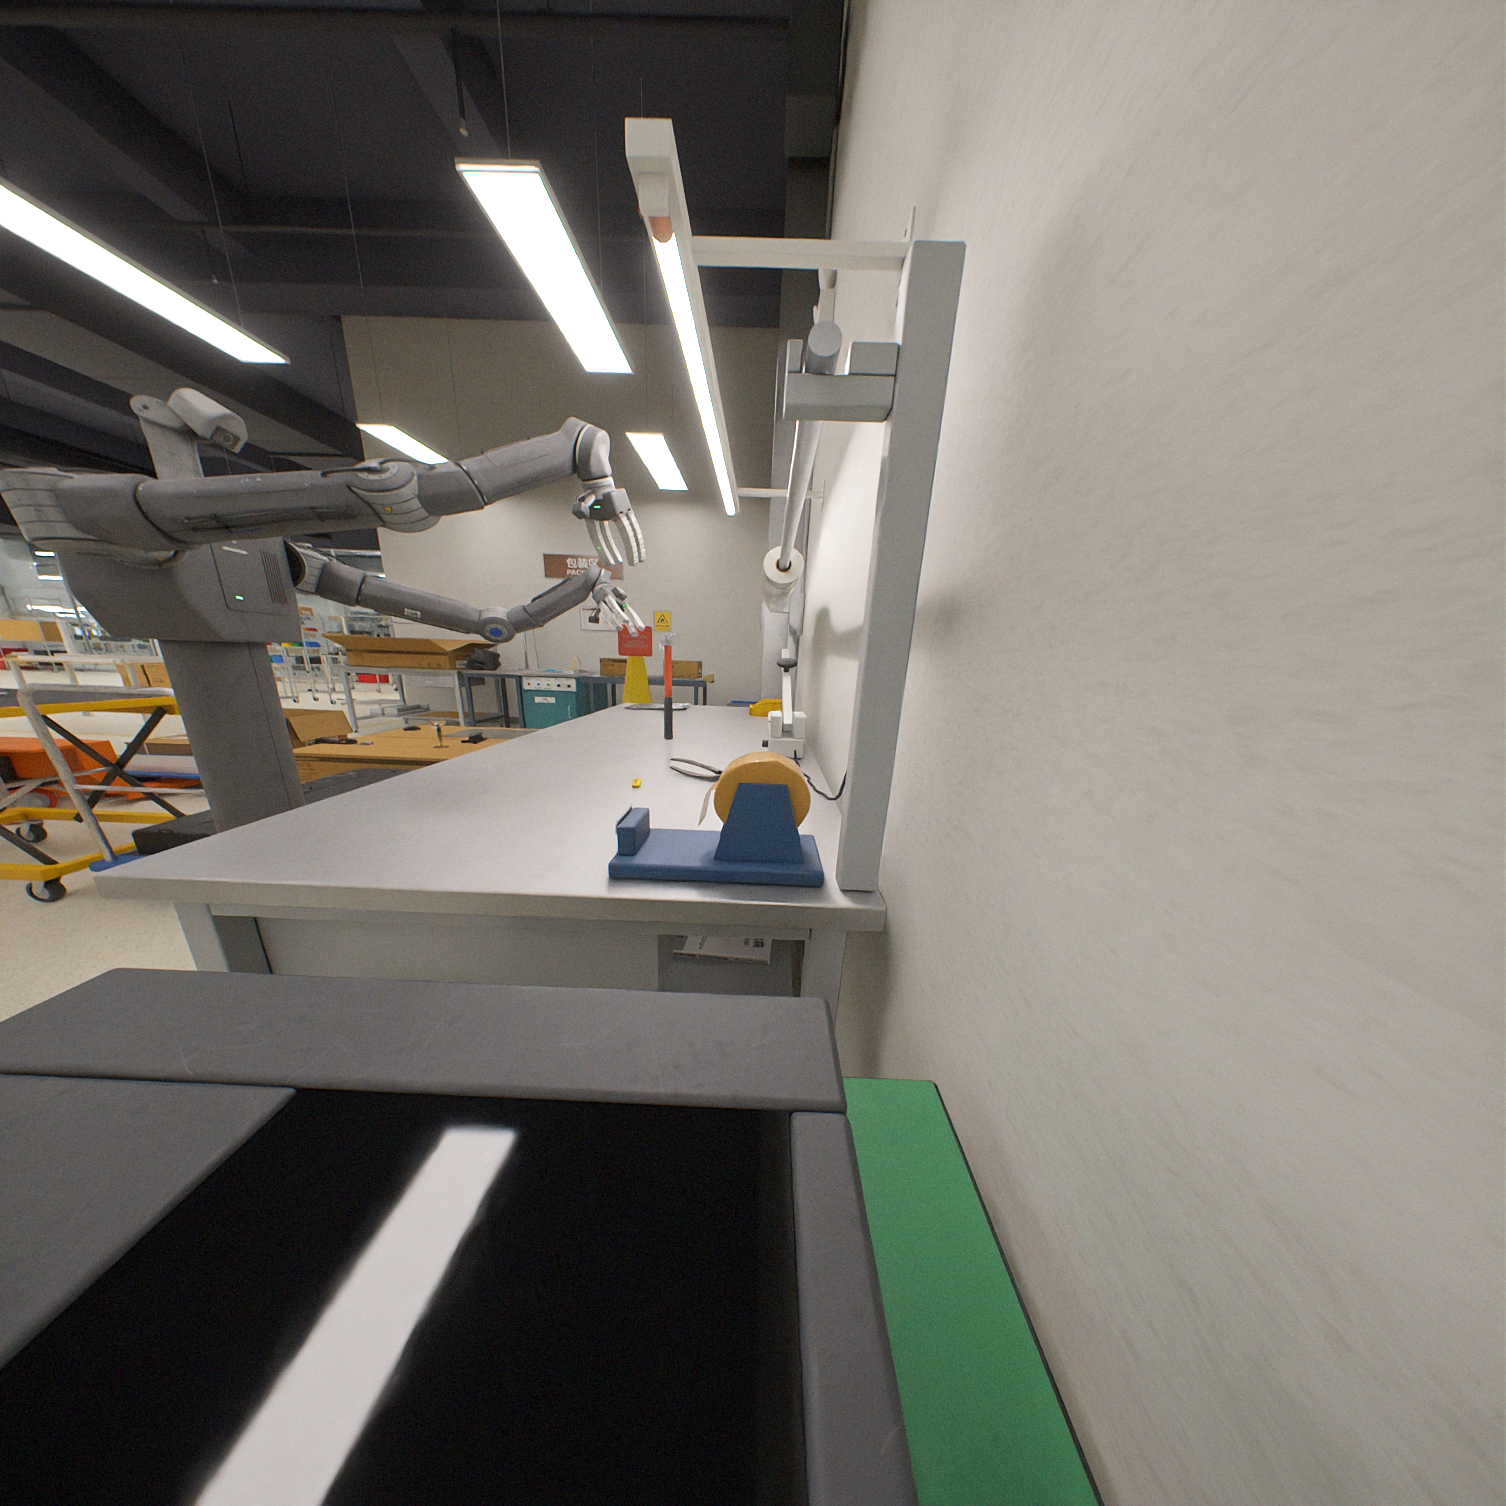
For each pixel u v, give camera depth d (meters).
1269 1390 0.139
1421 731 0.114
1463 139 0.112
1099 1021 0.214
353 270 4.100
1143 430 0.206
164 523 0.690
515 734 3.359
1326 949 0.131
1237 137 0.170
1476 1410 0.100
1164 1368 0.173
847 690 0.911
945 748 0.409
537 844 0.570
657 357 4.649
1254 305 0.160
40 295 3.177
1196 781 0.172
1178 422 0.188
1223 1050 0.157
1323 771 0.134
